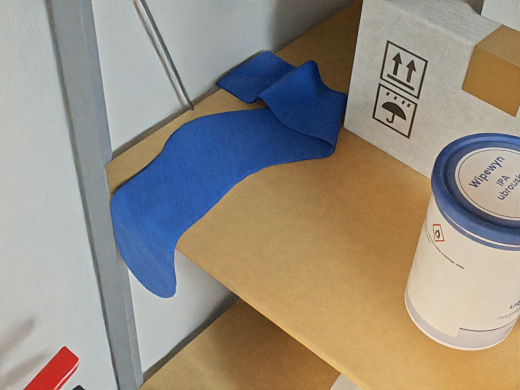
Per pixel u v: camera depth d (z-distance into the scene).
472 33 0.600
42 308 0.769
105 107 0.660
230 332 1.052
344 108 0.753
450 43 0.604
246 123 0.741
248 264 0.626
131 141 0.740
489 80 0.596
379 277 0.622
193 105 0.788
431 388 0.555
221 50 0.776
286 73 0.795
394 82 0.666
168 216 0.653
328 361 0.574
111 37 0.645
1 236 0.668
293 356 1.030
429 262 0.542
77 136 0.648
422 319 0.579
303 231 0.653
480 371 0.566
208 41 0.752
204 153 0.710
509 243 0.479
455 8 0.624
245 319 1.067
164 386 0.992
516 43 0.593
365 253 0.639
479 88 0.607
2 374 0.775
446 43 0.606
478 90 0.608
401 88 0.664
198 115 0.750
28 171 0.652
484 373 0.565
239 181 0.688
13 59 0.577
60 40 0.578
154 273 0.680
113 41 0.650
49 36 0.593
